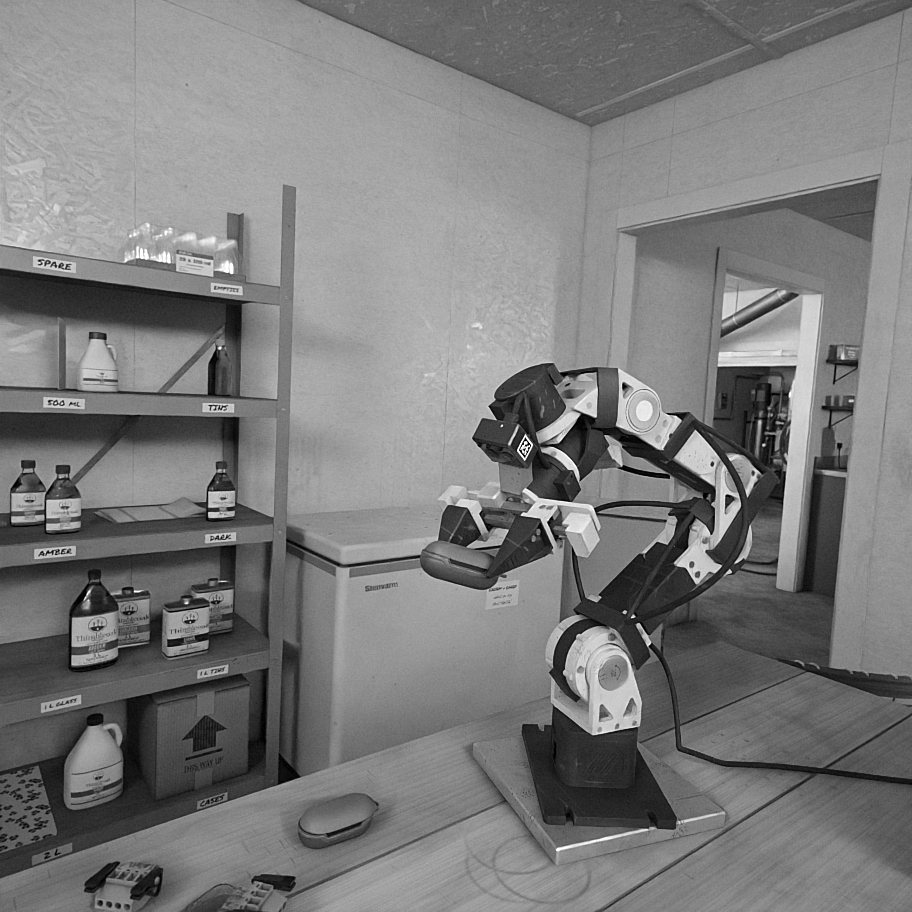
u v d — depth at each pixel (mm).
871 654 2313
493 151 2905
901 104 2230
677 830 666
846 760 838
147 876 549
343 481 2617
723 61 2589
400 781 739
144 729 1979
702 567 743
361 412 2636
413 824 667
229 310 2282
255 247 2323
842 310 5003
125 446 2135
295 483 2496
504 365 3061
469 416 2966
